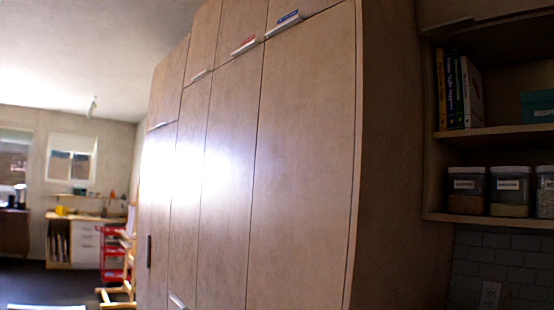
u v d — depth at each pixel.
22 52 1.980
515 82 0.835
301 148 0.773
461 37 0.759
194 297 1.192
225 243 1.024
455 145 0.886
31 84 2.854
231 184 1.029
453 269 0.959
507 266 0.807
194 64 1.446
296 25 0.840
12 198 3.699
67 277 3.583
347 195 0.643
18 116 3.880
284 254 0.781
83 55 2.165
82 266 4.084
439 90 0.812
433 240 0.855
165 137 1.671
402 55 0.758
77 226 4.026
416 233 0.781
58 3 1.380
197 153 1.283
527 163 0.794
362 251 0.626
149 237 1.743
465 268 0.924
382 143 0.677
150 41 1.971
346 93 0.672
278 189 0.829
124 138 5.027
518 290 0.759
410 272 0.765
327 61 0.728
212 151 1.169
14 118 3.837
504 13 0.611
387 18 0.722
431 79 0.827
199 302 1.152
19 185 3.737
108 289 3.378
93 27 1.718
